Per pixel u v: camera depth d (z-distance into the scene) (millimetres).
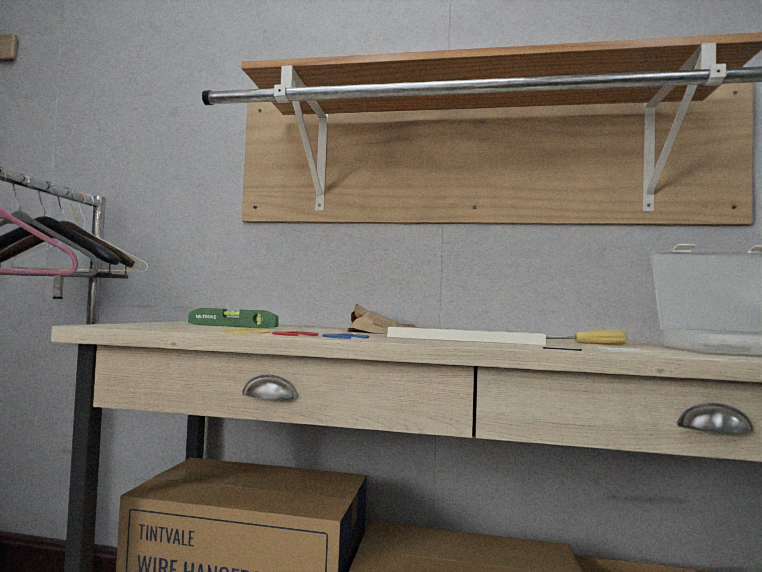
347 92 985
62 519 1424
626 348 822
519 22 1257
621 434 746
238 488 1038
